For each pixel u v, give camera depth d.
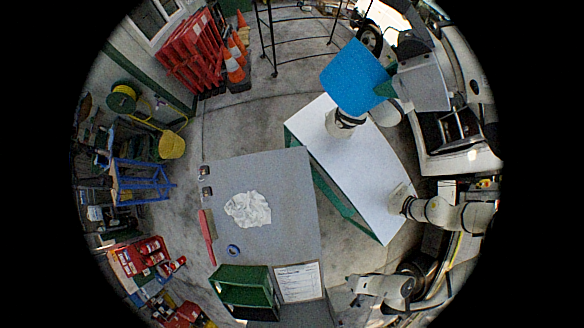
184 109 1.188
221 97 1.448
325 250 1.214
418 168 1.318
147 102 0.757
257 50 1.562
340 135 0.579
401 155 1.344
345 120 0.444
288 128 0.616
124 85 0.326
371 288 0.211
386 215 0.555
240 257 0.463
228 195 0.499
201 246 1.209
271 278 0.448
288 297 0.424
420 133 0.950
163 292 0.870
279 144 1.363
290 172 0.511
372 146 0.603
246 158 0.518
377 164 0.591
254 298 0.350
